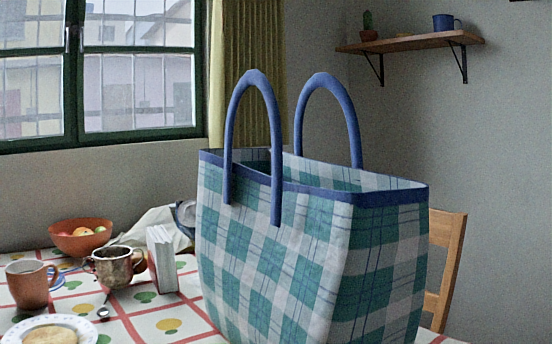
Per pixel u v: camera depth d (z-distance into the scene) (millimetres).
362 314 374
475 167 1359
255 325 506
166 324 683
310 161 591
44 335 568
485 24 1240
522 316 1188
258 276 513
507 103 1219
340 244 367
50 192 1129
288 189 490
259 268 515
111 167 1249
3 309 661
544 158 1116
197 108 1446
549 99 1076
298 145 631
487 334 1317
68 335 582
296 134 632
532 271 1164
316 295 392
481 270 1352
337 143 1848
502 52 1204
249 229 549
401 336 425
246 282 532
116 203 1268
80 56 1169
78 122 1191
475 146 1351
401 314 412
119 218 1278
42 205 1115
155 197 1352
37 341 544
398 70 1613
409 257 395
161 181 1360
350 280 360
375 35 1556
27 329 580
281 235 490
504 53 1198
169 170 1375
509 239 1249
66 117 1165
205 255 640
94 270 871
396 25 1585
